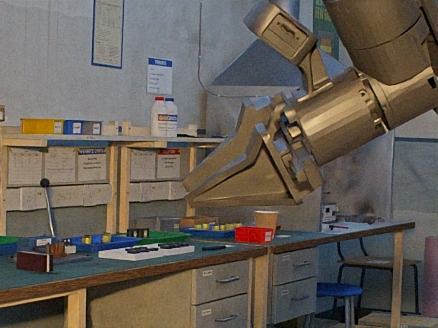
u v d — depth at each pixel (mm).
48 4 4385
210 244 4519
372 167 6154
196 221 5145
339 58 7050
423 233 7112
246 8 5882
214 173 890
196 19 5426
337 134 840
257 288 4645
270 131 858
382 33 812
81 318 3488
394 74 826
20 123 4194
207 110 5493
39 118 4393
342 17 815
